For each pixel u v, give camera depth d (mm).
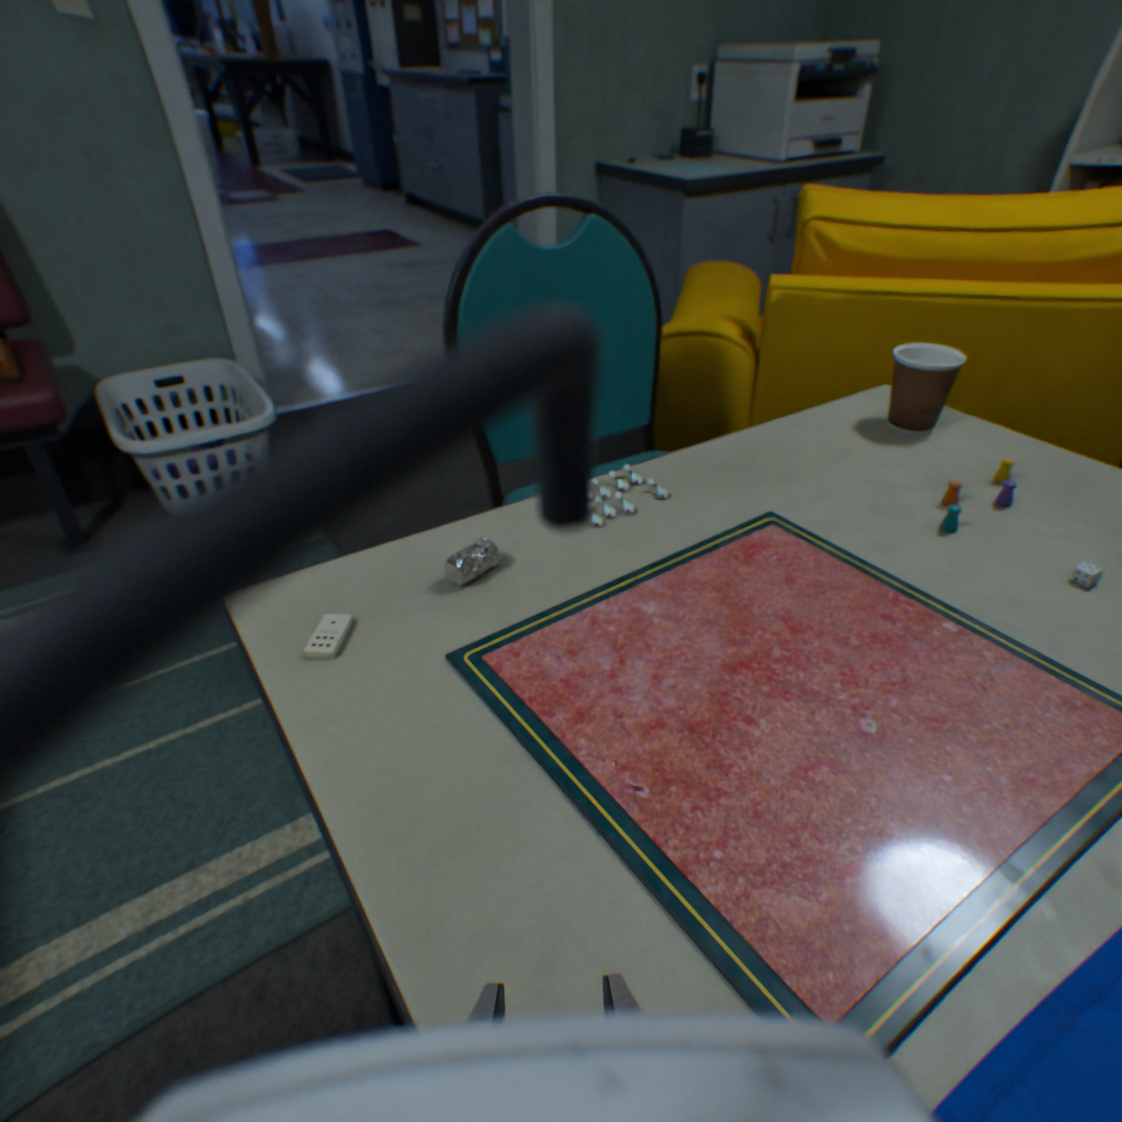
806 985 396
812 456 901
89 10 2063
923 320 1579
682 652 607
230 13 7671
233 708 1579
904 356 954
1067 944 421
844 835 469
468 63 5736
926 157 3094
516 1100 57
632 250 1337
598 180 3034
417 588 690
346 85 6636
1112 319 1512
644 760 517
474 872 455
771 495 826
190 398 2599
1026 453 901
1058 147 2721
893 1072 62
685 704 560
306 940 1180
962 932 421
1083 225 1542
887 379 1664
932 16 2940
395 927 428
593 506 810
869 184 3122
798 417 993
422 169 5805
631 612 650
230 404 2570
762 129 2901
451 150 5331
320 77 8304
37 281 2239
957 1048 379
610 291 1340
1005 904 435
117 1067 1055
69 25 2061
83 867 1285
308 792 506
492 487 1350
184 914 1213
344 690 582
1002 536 754
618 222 1315
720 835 469
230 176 7483
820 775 507
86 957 1165
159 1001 1109
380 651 619
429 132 5521
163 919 1207
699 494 829
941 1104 360
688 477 862
